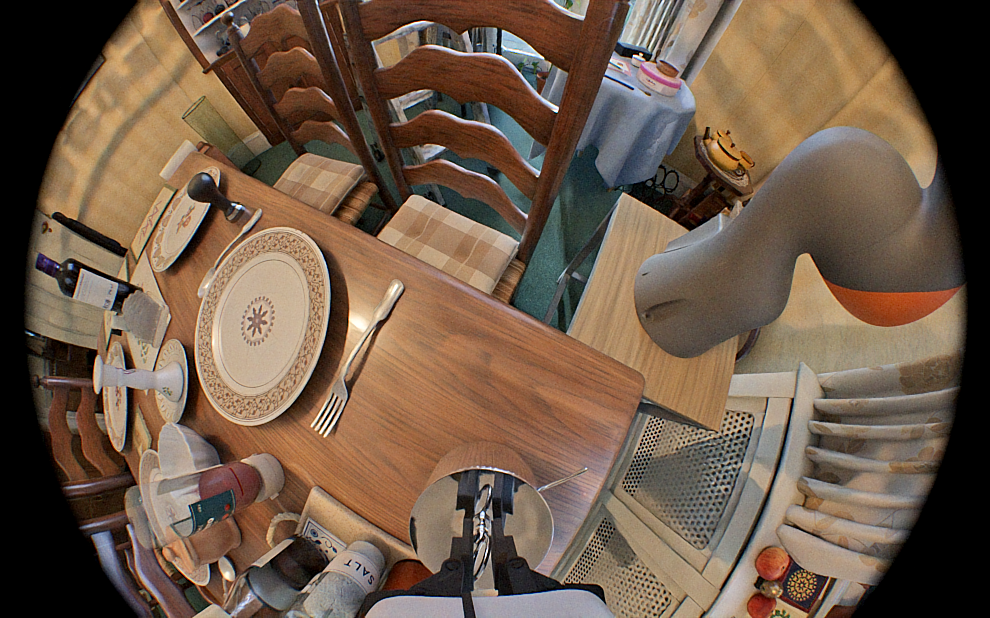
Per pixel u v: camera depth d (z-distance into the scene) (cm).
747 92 53.1
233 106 87.9
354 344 23.6
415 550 12.7
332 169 59.3
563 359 24.0
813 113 36.6
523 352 24.1
